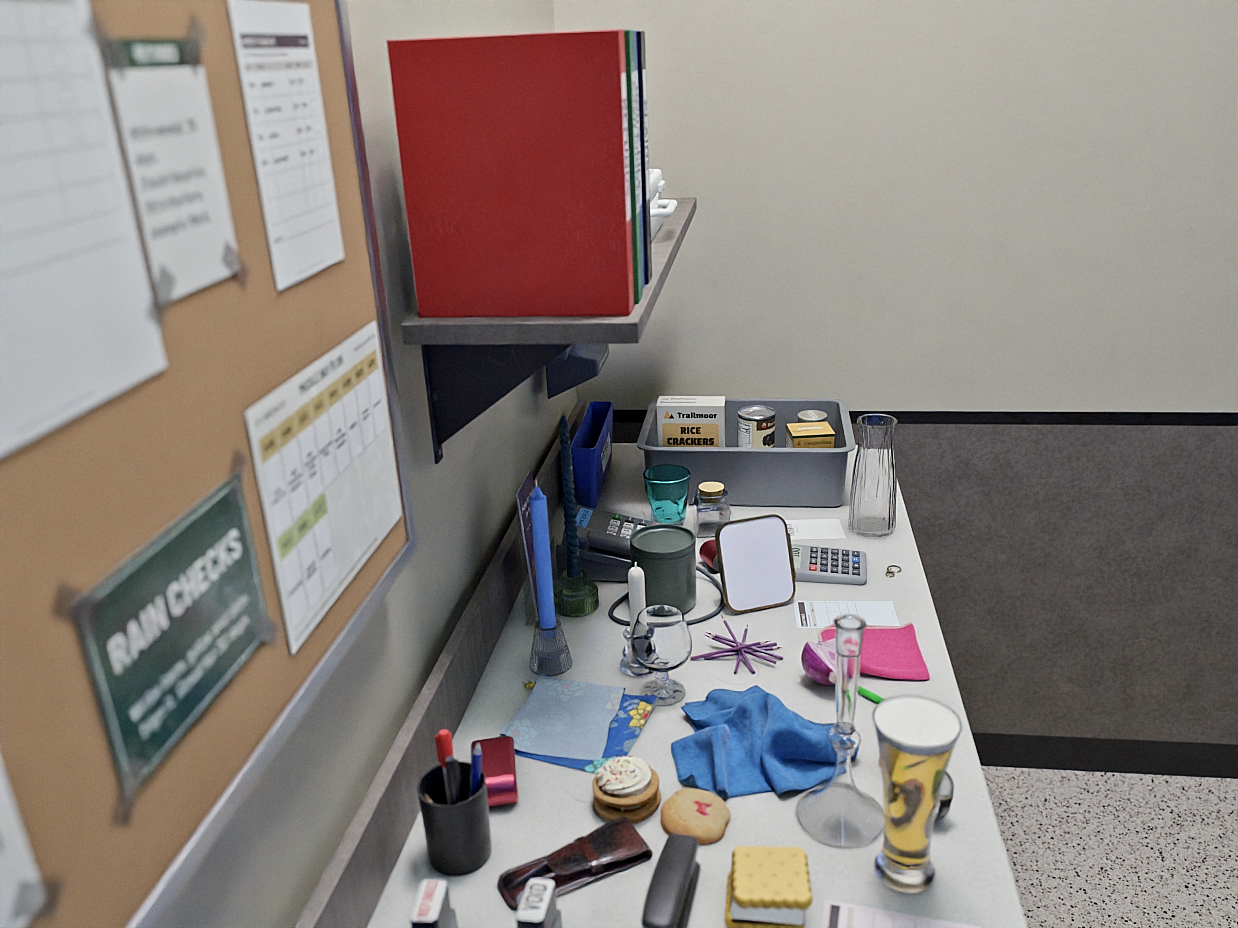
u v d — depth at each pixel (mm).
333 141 932
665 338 2286
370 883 1027
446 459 1399
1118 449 2241
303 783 973
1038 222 2088
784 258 2184
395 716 1215
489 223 1125
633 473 2084
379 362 1045
